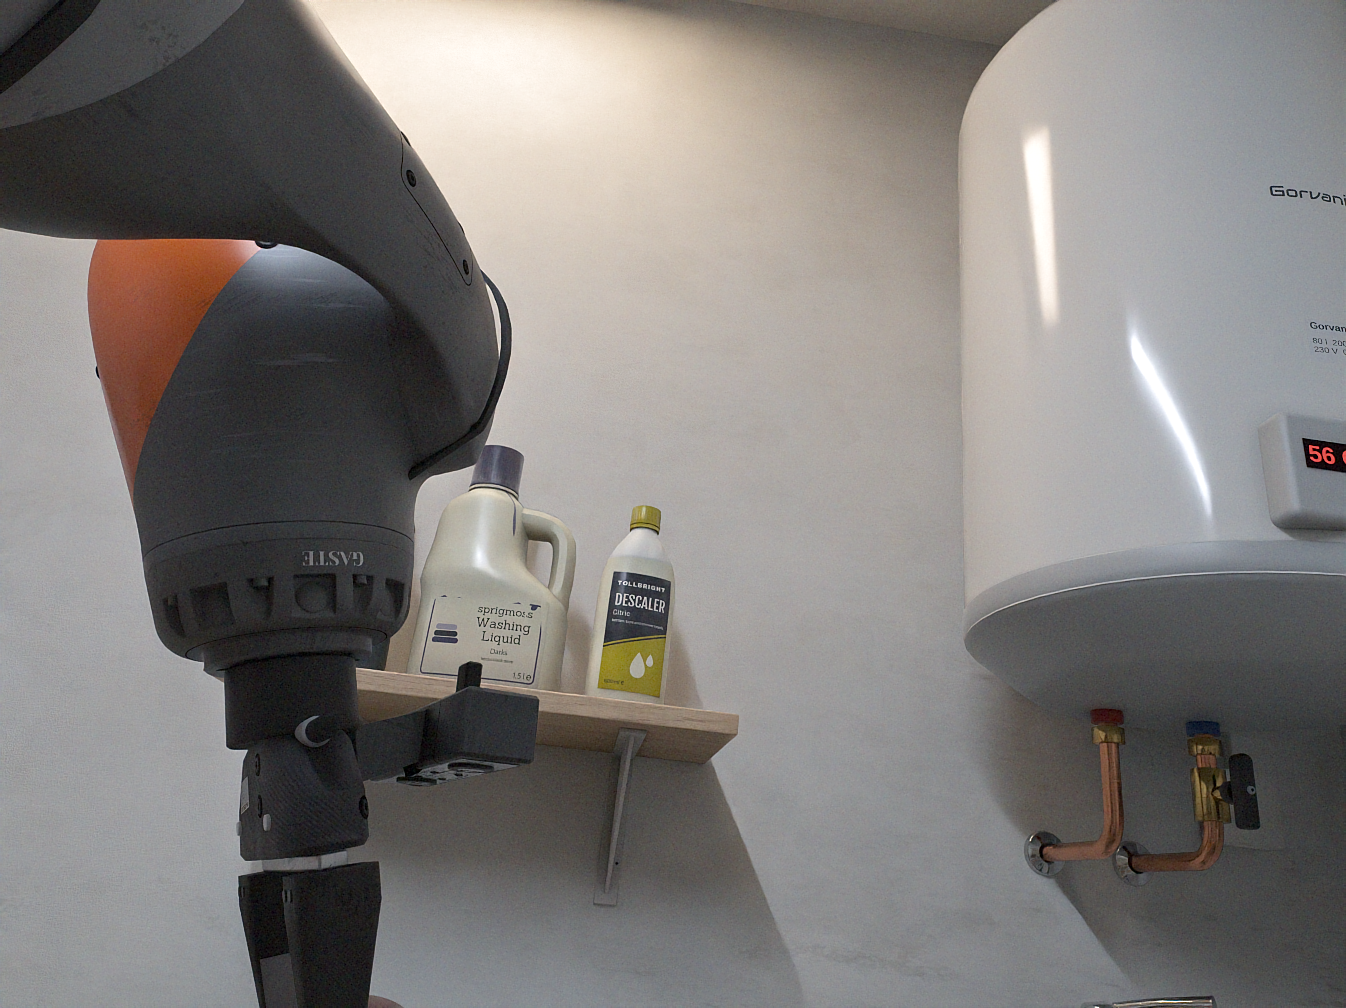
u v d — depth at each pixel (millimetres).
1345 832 1076
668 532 1124
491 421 419
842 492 1166
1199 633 734
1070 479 805
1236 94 860
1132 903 1023
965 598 937
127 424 362
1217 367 766
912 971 975
